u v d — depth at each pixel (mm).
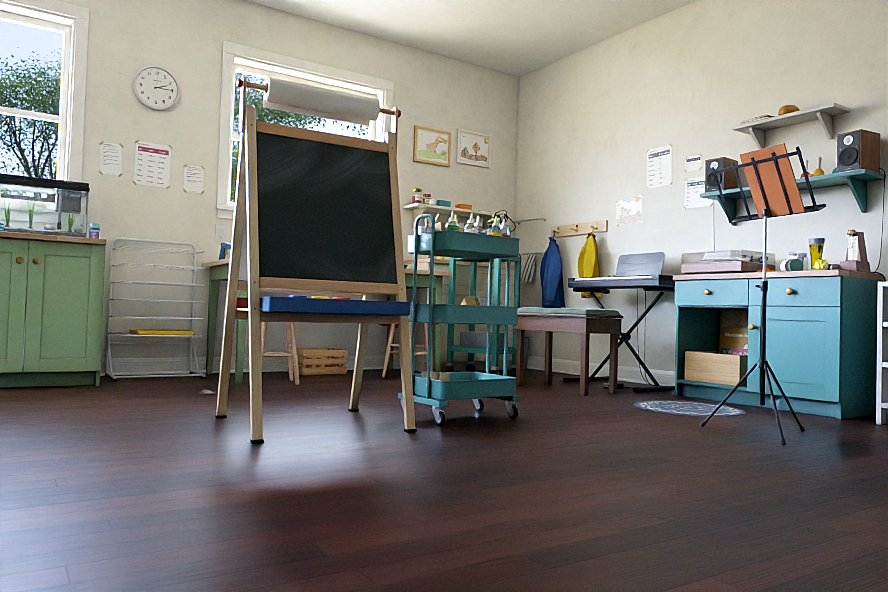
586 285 4655
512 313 2938
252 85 2540
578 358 5318
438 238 2779
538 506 1611
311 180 2584
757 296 3606
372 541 1332
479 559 1252
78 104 4151
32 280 3510
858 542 1416
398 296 2655
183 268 4495
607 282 4494
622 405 3519
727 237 4265
